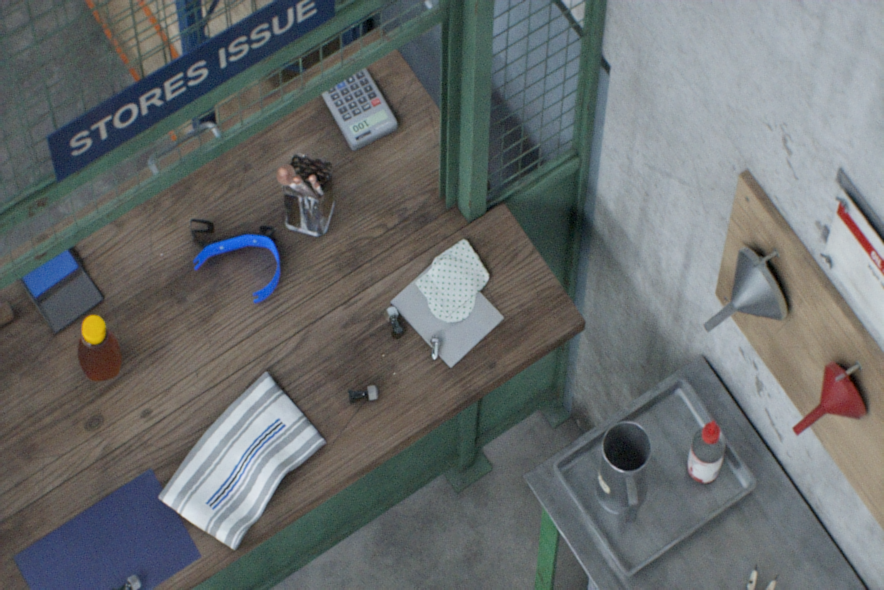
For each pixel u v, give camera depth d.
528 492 5.084
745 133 3.684
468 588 4.988
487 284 4.173
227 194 4.253
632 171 4.182
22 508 3.984
